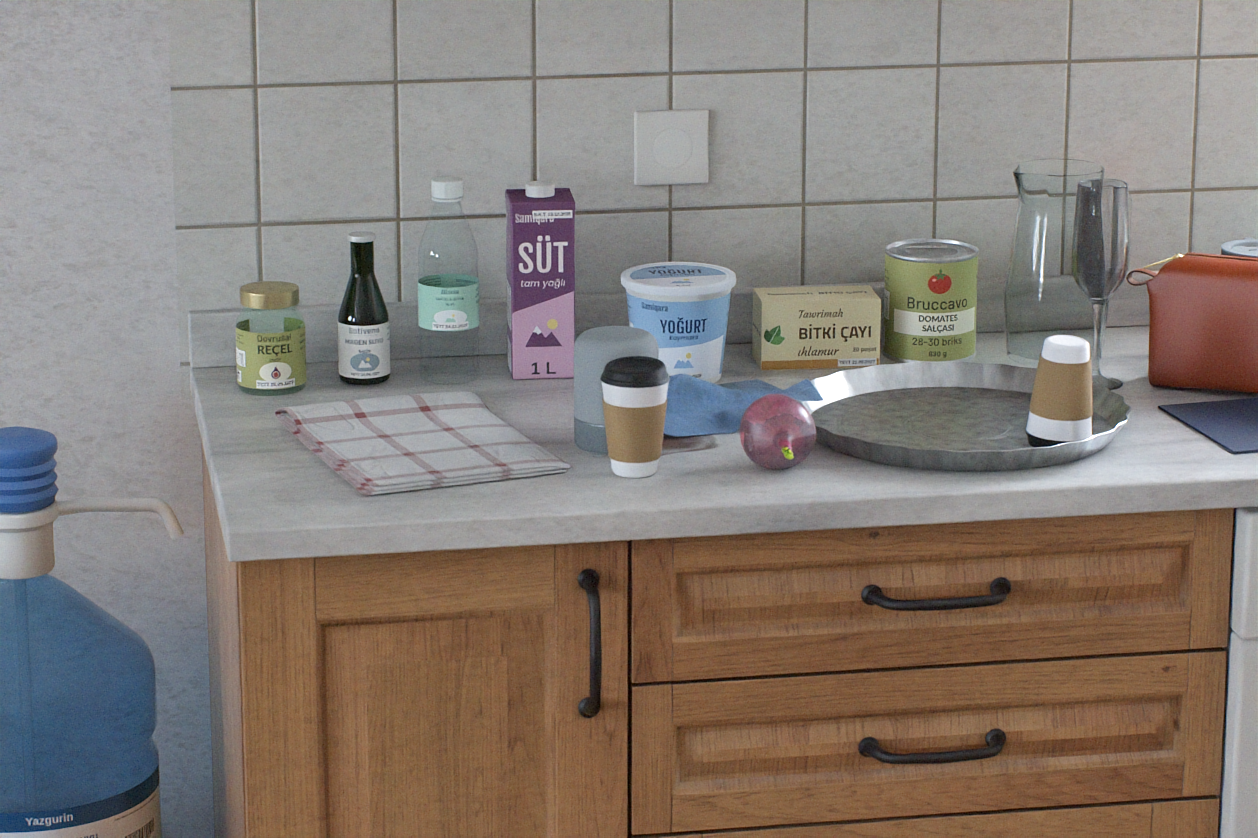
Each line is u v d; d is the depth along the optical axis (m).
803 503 3.229
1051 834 3.402
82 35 3.609
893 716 3.348
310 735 3.237
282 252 3.707
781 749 3.328
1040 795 3.389
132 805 3.534
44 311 3.678
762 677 3.309
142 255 3.681
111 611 3.777
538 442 3.422
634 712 3.290
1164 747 3.408
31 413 3.704
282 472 3.319
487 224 3.739
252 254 3.702
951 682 3.341
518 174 3.731
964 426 3.468
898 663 3.325
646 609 3.265
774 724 3.327
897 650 3.322
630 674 3.288
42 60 3.609
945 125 3.803
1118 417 3.464
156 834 3.593
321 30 3.653
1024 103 3.812
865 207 3.811
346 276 3.726
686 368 3.613
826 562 3.286
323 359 3.723
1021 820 3.392
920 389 3.607
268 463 3.349
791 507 3.228
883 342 3.758
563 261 3.624
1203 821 3.428
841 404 3.549
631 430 3.278
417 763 3.265
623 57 3.718
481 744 3.272
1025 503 3.269
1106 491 3.280
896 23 3.763
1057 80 3.812
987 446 3.397
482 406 3.518
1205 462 3.354
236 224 3.690
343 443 3.391
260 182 3.683
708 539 3.258
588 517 3.195
